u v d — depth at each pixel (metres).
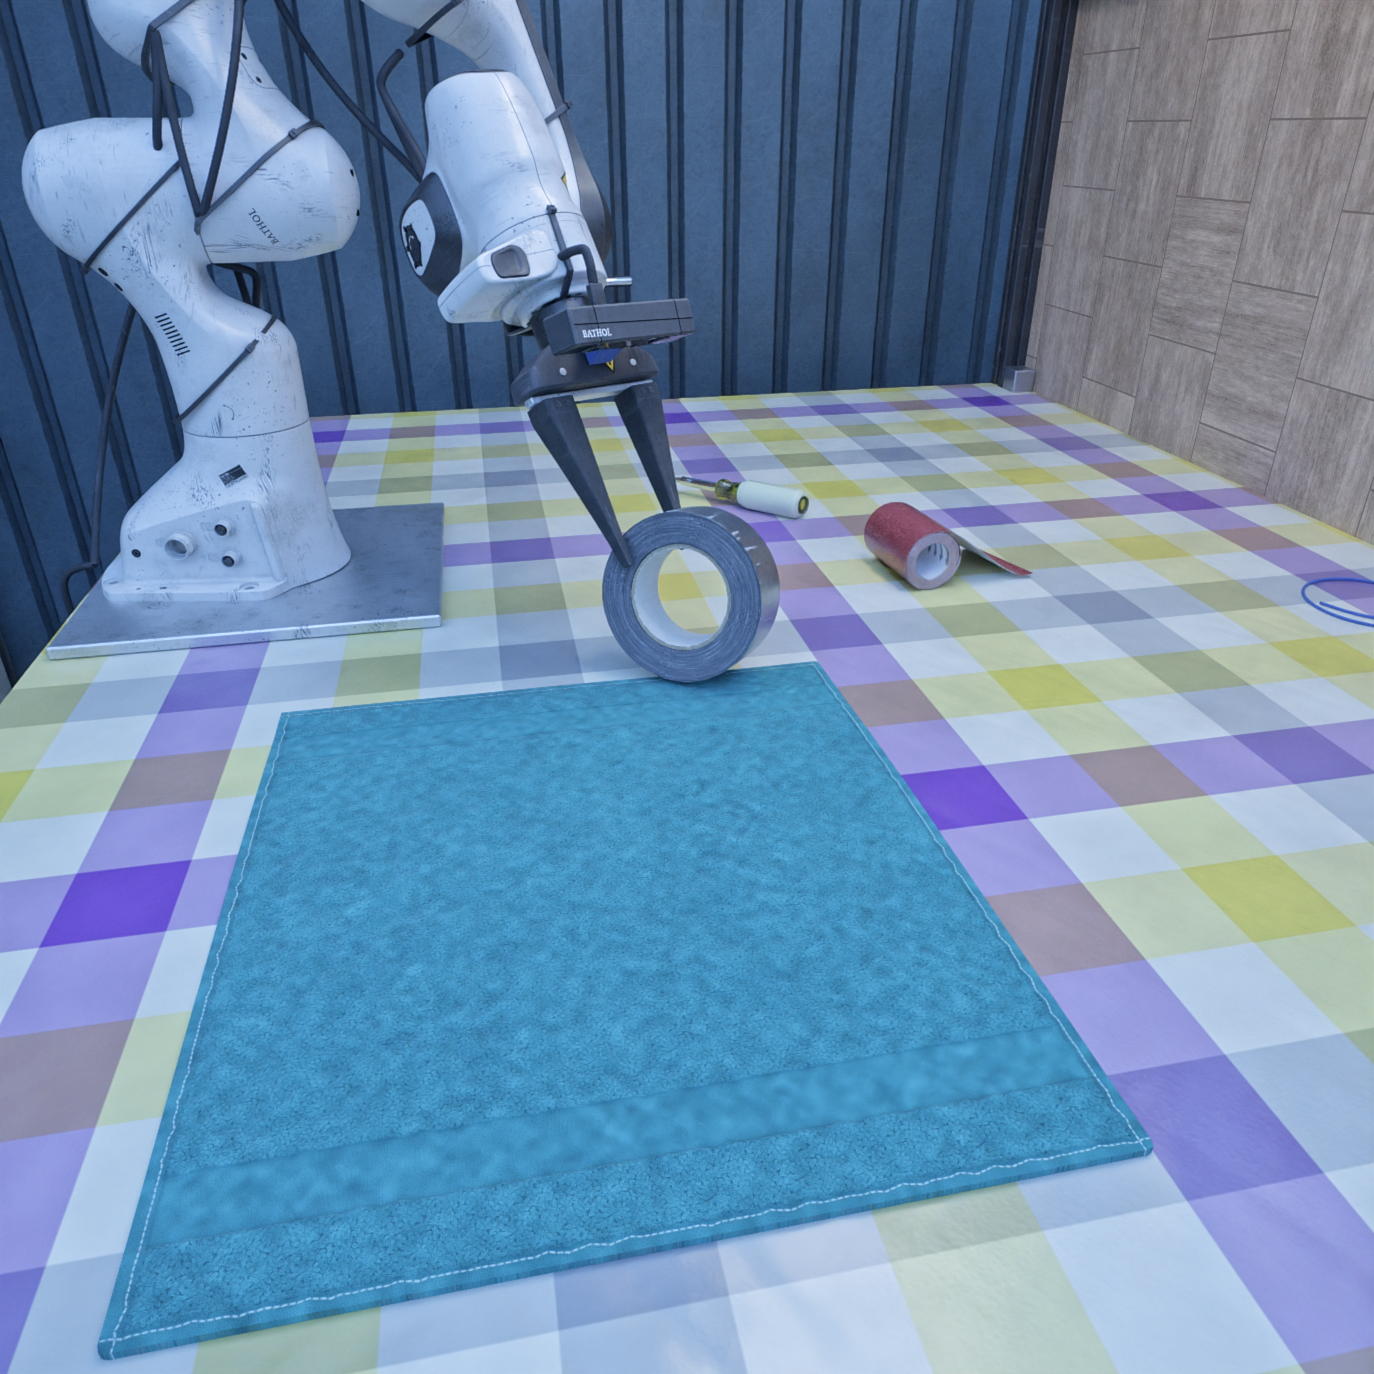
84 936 0.565
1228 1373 0.365
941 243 1.793
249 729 0.760
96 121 0.808
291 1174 0.431
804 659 0.857
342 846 0.629
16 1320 0.383
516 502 1.221
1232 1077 0.479
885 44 1.622
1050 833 0.645
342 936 0.559
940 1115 0.456
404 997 0.519
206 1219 0.414
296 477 0.948
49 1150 0.447
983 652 0.868
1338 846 0.632
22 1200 0.426
